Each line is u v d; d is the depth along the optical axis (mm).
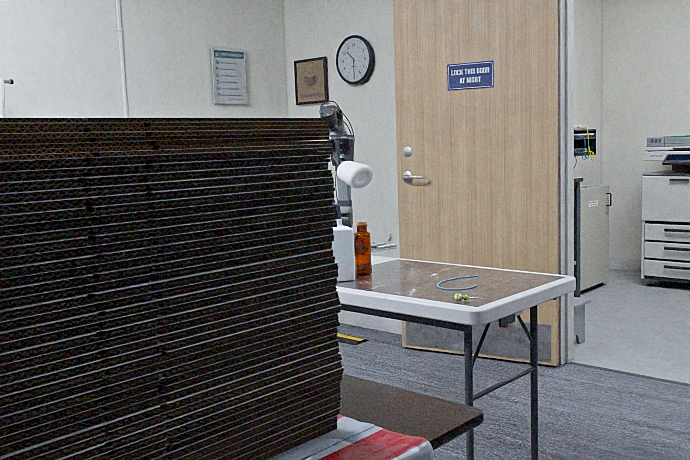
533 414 2475
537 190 3760
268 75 4948
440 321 2139
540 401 3352
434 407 795
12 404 501
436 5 3925
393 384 3659
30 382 507
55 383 524
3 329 494
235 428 647
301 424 709
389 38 4423
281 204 671
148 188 574
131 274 567
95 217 541
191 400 612
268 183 660
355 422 758
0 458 494
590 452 2796
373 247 3110
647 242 5692
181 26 4428
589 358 3968
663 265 5628
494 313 2054
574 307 4127
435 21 3938
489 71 3814
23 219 496
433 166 4042
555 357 3813
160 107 4351
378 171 4595
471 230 3971
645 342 4232
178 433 599
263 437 671
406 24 4026
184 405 603
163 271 585
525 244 3826
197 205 600
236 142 638
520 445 2882
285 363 685
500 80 3793
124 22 4152
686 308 5005
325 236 720
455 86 3919
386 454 672
